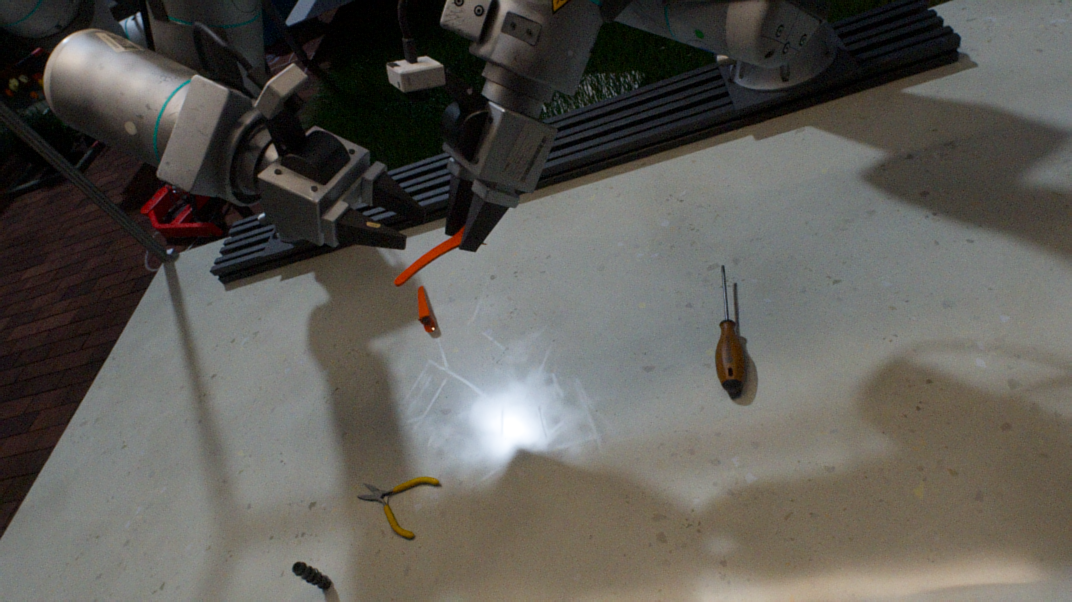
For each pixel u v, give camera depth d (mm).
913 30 980
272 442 959
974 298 707
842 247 814
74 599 899
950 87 929
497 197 546
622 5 514
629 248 953
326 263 1225
